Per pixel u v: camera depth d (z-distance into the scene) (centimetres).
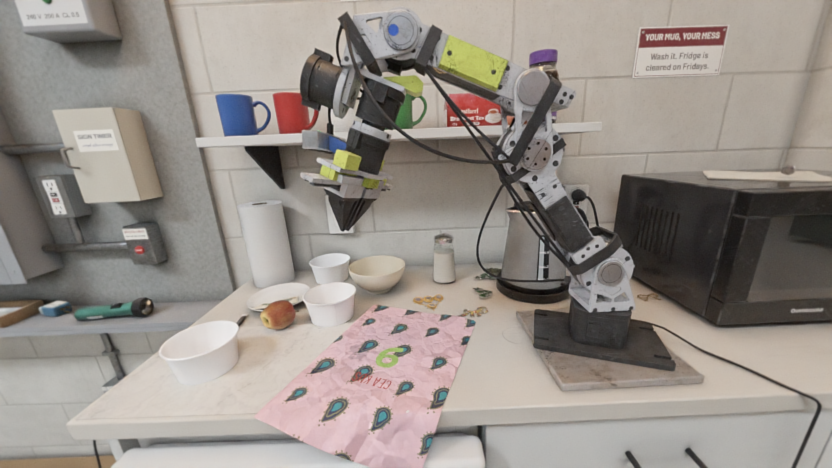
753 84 84.1
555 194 45.3
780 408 44.7
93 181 79.8
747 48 81.5
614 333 51.0
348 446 42.2
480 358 54.3
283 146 87.2
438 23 78.9
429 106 84.7
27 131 83.3
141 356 107.2
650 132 87.5
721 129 87.5
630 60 82.0
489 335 60.8
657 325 57.1
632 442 47.5
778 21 79.7
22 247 84.8
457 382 49.0
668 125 87.0
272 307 63.2
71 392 111.3
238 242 95.4
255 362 55.4
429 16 78.4
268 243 82.8
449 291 79.9
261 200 91.7
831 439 48.1
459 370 51.6
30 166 86.0
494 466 48.6
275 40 79.5
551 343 53.8
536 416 44.4
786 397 44.1
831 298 57.2
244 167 88.8
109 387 105.0
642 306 69.0
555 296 71.3
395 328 64.2
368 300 76.8
